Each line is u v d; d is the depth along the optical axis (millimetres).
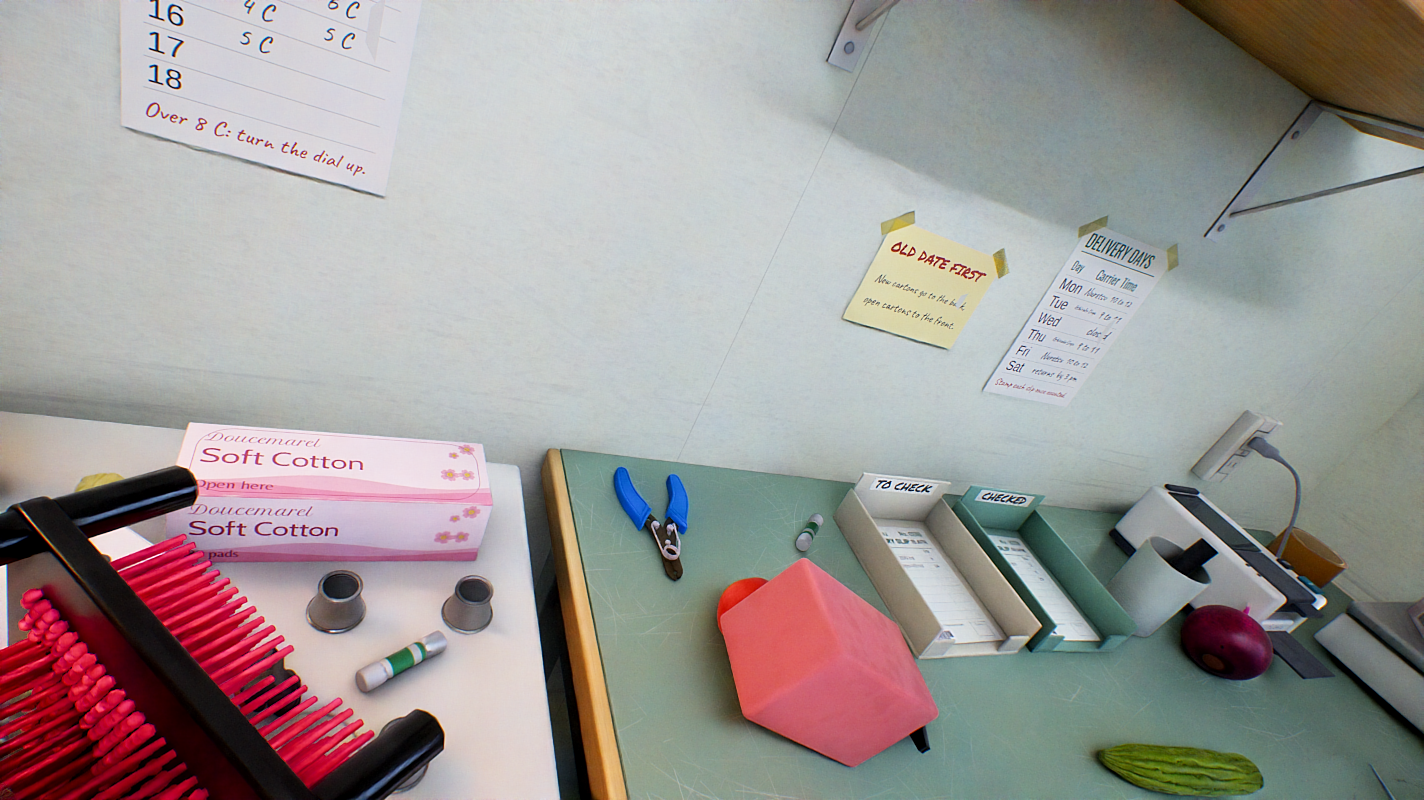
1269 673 821
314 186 471
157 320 493
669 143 525
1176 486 922
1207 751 600
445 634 449
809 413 739
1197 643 751
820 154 566
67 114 410
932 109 570
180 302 490
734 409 705
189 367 520
